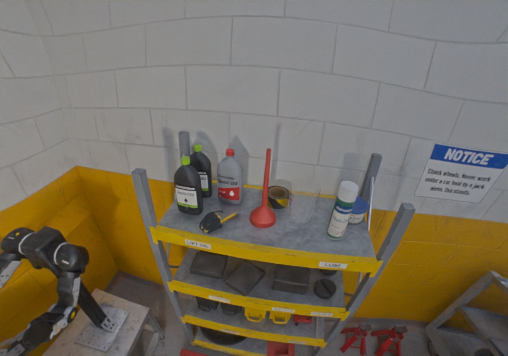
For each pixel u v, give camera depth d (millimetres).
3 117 865
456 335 1315
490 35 654
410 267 1230
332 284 998
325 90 877
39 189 1065
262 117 978
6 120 876
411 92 800
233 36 840
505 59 676
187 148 1070
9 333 994
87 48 948
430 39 692
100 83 1030
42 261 712
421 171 942
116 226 1541
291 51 831
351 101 875
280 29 798
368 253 756
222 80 933
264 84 912
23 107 933
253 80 912
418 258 1186
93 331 1054
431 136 860
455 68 717
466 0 625
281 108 946
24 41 902
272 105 947
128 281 1876
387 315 1511
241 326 1169
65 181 1254
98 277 1590
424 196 994
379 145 933
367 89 839
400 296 1378
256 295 981
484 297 1248
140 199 769
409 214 604
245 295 961
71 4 856
